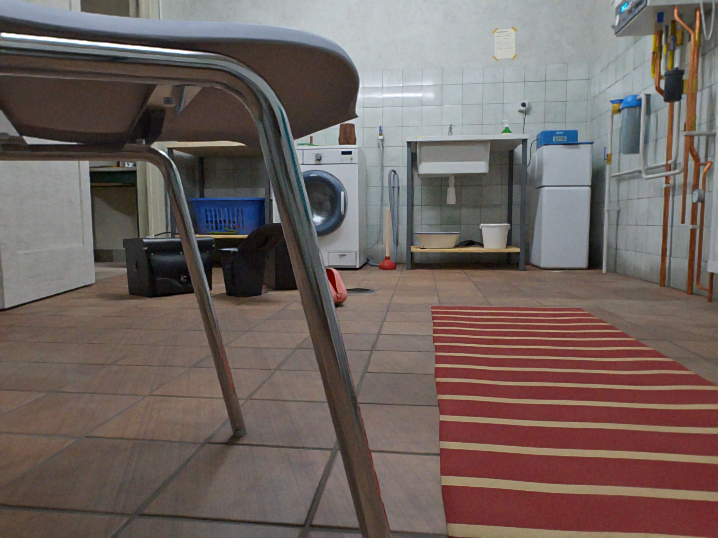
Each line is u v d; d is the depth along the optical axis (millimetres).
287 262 2641
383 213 4243
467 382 1098
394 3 4076
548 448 788
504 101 4046
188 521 615
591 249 3921
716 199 2088
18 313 2015
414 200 4202
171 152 3808
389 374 1190
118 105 466
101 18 305
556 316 1857
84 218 2810
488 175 4114
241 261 2371
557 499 640
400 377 1167
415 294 2480
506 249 3602
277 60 410
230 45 372
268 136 345
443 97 4099
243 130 716
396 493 672
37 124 574
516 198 4105
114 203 4516
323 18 4153
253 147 731
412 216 4217
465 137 3522
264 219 4055
